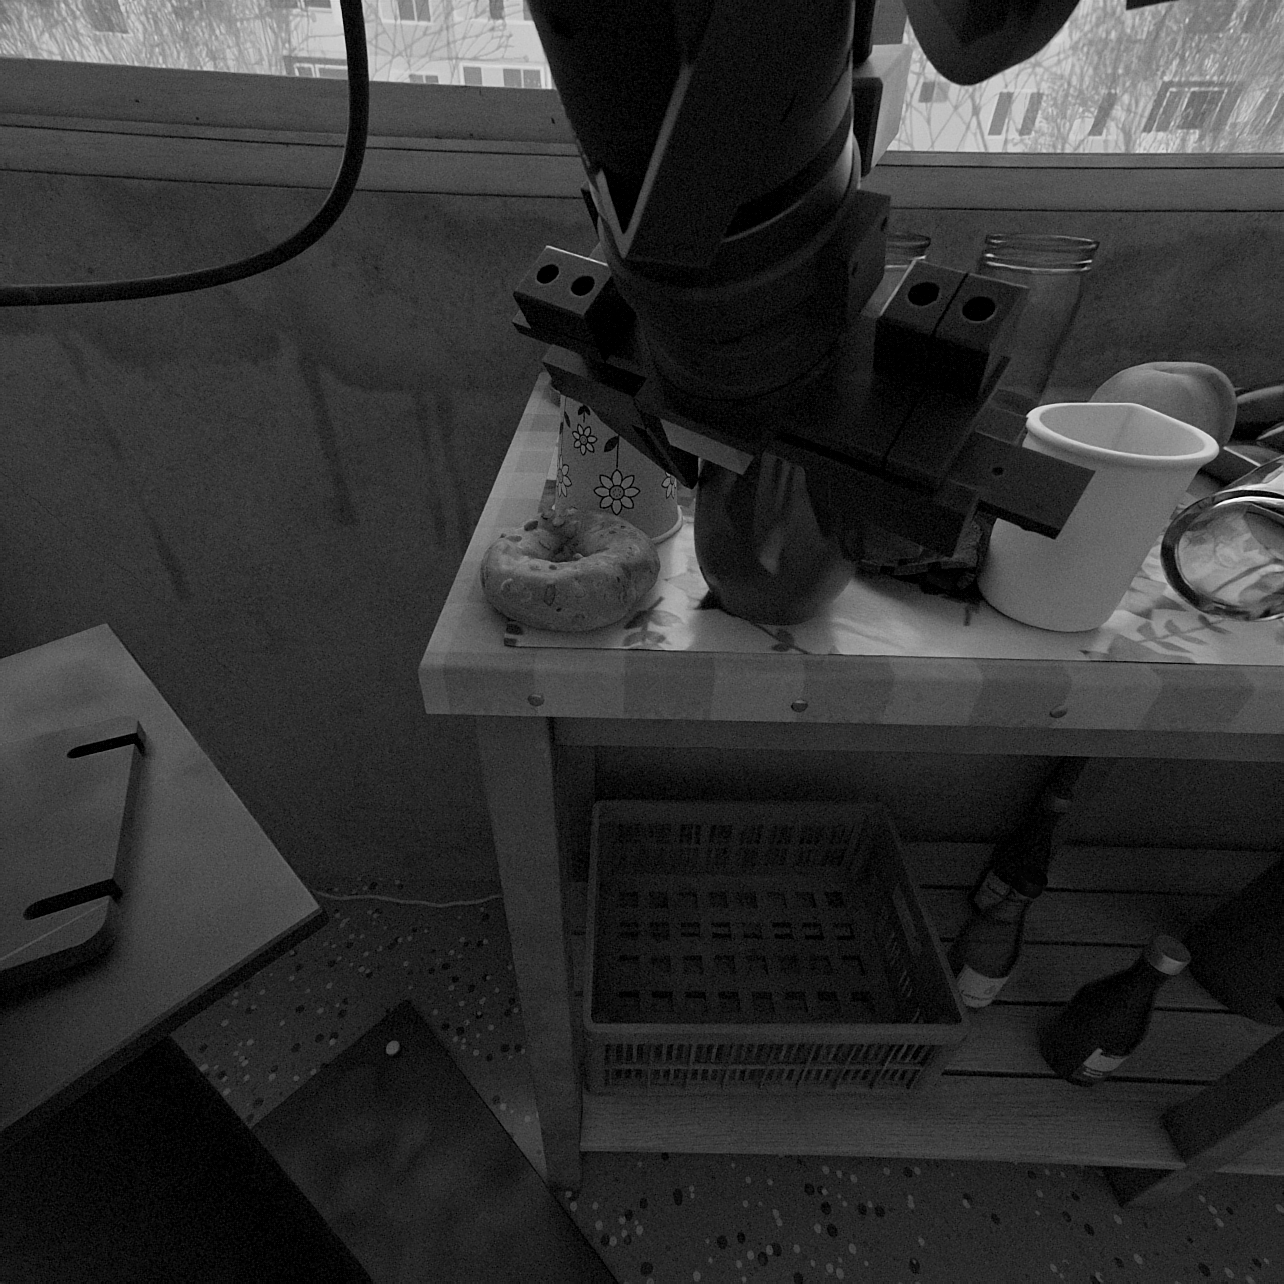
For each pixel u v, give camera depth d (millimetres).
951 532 198
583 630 317
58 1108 221
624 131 124
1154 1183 803
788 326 168
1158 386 431
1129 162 575
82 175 586
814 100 124
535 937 494
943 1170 877
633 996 894
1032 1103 799
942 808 1066
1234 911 877
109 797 295
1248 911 856
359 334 650
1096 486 285
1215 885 1039
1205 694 308
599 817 910
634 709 315
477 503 756
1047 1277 804
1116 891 1031
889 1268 803
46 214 596
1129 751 389
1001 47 123
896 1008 865
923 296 178
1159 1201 837
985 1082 814
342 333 650
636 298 165
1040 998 895
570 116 133
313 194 583
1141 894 1023
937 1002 757
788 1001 882
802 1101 792
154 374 674
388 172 580
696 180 118
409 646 878
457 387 680
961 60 136
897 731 380
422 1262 787
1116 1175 862
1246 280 621
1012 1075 833
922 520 201
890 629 331
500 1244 799
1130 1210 855
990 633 330
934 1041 704
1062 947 951
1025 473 193
